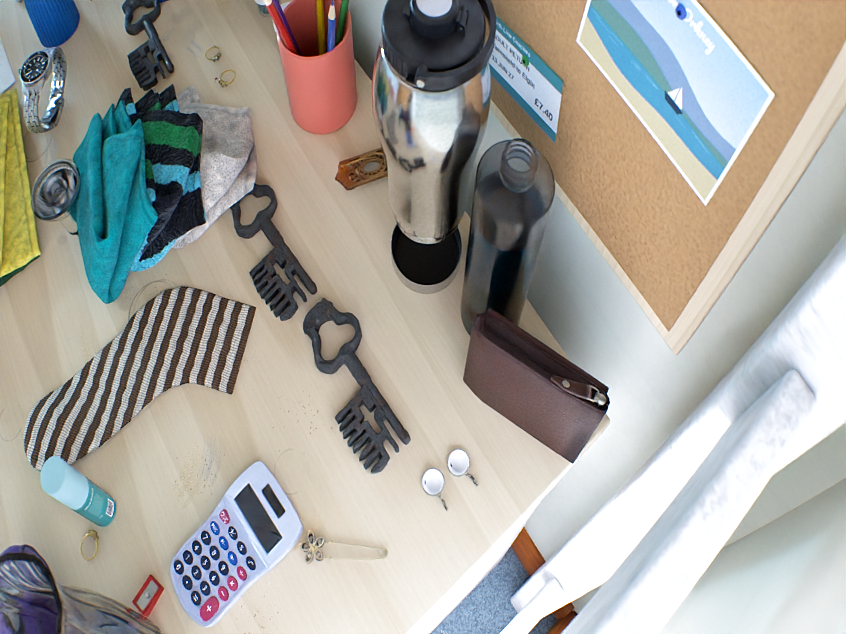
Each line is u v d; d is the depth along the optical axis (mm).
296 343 594
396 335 600
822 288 259
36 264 618
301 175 663
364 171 654
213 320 595
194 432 559
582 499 833
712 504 266
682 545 260
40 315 597
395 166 473
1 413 557
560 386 481
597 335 612
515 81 510
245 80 711
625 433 647
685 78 352
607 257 513
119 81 711
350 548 527
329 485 546
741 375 336
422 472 553
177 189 580
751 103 317
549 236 609
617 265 506
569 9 415
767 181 333
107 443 552
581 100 450
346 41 612
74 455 531
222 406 569
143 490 538
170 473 545
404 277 606
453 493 547
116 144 590
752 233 361
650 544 287
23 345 584
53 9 697
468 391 581
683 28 336
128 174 566
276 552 512
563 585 818
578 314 627
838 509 355
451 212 522
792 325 285
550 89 474
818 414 291
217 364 578
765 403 288
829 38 258
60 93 693
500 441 565
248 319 596
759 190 341
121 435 555
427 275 620
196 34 739
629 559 312
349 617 506
